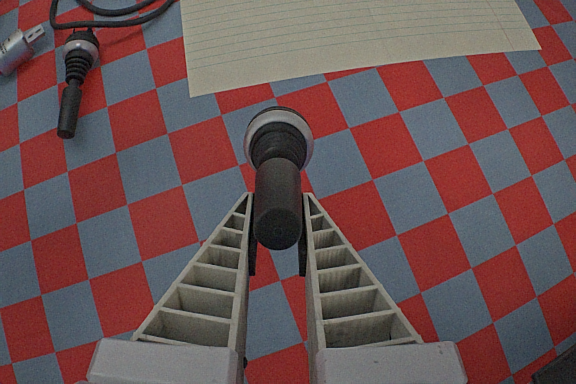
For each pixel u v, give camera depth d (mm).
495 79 320
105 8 340
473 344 252
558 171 294
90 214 278
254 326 257
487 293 264
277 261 270
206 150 295
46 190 283
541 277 267
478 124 306
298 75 315
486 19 342
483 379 244
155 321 95
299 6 339
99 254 269
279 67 318
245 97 309
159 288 263
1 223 274
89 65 304
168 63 319
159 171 289
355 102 309
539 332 254
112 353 78
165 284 264
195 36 327
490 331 255
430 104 310
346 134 300
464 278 267
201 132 299
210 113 304
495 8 347
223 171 290
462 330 256
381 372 77
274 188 132
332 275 114
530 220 281
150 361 77
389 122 304
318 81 314
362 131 301
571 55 334
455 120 306
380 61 321
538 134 304
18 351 244
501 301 262
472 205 284
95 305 258
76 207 279
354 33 330
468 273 268
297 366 249
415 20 337
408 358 79
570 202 286
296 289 265
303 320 258
